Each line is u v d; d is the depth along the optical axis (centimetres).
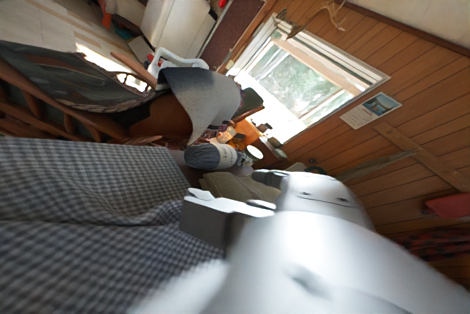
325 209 5.2
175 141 146.6
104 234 13.9
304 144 159.2
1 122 61.0
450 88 98.9
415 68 107.7
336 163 142.1
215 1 226.2
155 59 154.8
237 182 28.4
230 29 211.2
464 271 100.3
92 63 74.6
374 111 122.0
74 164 17.9
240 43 199.8
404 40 110.1
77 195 14.7
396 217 119.0
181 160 30.5
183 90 33.9
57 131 59.1
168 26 207.8
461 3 79.2
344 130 136.5
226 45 217.8
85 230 13.5
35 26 136.4
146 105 48.8
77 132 62.6
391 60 114.9
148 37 221.2
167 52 152.8
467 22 83.5
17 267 10.9
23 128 63.3
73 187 15.2
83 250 13.1
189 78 34.8
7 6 131.7
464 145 97.0
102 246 13.7
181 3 191.8
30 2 157.9
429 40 102.4
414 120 109.7
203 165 28.1
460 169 98.6
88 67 70.3
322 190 6.5
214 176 27.9
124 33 255.6
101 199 16.5
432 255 99.7
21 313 9.9
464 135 96.7
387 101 116.9
